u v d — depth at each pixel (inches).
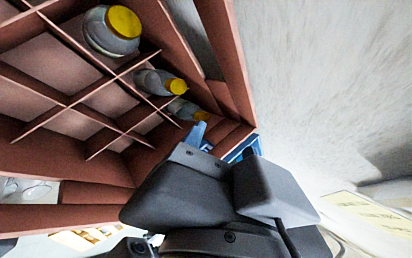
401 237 16.76
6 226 4.14
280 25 5.47
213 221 2.07
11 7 6.95
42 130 9.88
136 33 5.49
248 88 6.90
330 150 10.54
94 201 7.06
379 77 4.98
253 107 8.28
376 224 18.20
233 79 6.83
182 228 2.24
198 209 2.04
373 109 6.05
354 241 45.17
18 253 51.11
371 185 10.75
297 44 5.68
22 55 7.95
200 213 2.03
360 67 5.07
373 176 10.07
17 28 5.84
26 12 5.26
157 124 16.10
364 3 3.80
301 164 16.44
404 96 5.01
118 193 8.84
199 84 9.72
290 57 6.31
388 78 4.85
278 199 2.01
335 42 4.89
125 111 13.13
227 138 10.66
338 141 9.15
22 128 8.70
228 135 10.82
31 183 12.32
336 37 4.76
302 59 6.07
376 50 4.44
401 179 8.16
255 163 2.73
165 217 2.02
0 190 11.30
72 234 56.08
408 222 12.57
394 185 8.25
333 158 11.23
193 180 2.44
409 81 4.59
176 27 6.24
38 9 5.37
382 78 4.95
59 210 5.55
